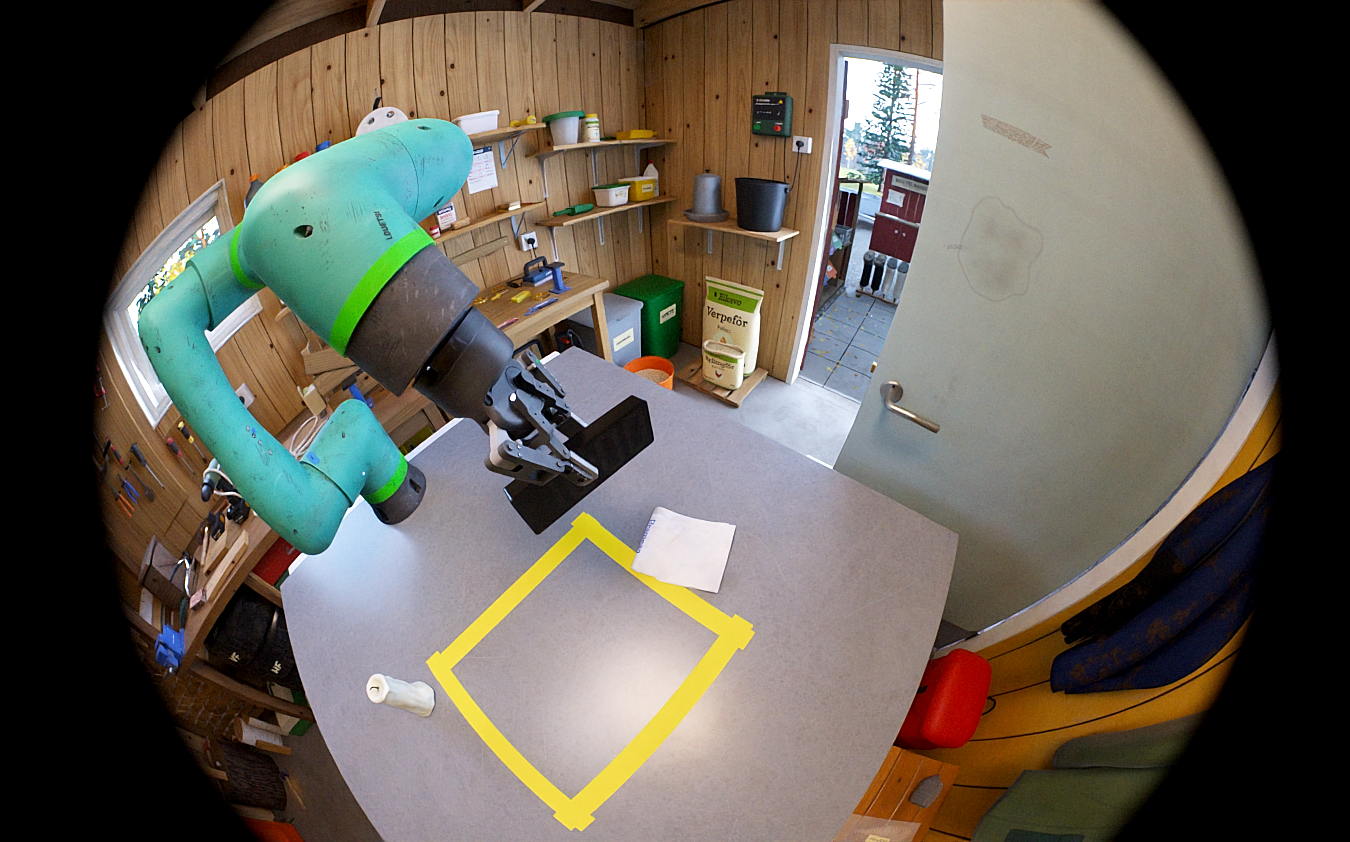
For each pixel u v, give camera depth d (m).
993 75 0.158
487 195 1.165
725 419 0.748
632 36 1.077
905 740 0.583
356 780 0.147
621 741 0.319
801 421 1.999
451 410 0.206
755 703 0.359
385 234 0.125
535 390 0.267
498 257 1.391
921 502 0.727
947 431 0.589
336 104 0.350
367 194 0.110
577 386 0.836
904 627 0.412
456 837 0.149
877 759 0.270
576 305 1.336
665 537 0.537
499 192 1.204
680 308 2.257
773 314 2.007
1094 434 0.336
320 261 0.097
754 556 0.523
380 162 0.115
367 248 0.117
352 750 0.188
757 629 0.438
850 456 0.802
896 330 0.554
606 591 0.481
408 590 0.439
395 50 0.369
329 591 0.391
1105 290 0.223
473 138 0.789
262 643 0.358
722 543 0.524
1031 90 0.130
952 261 0.411
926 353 0.538
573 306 1.326
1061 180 0.193
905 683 0.347
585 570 0.504
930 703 0.561
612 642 0.424
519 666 0.383
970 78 0.188
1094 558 0.394
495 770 0.258
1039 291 0.325
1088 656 0.214
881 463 0.750
